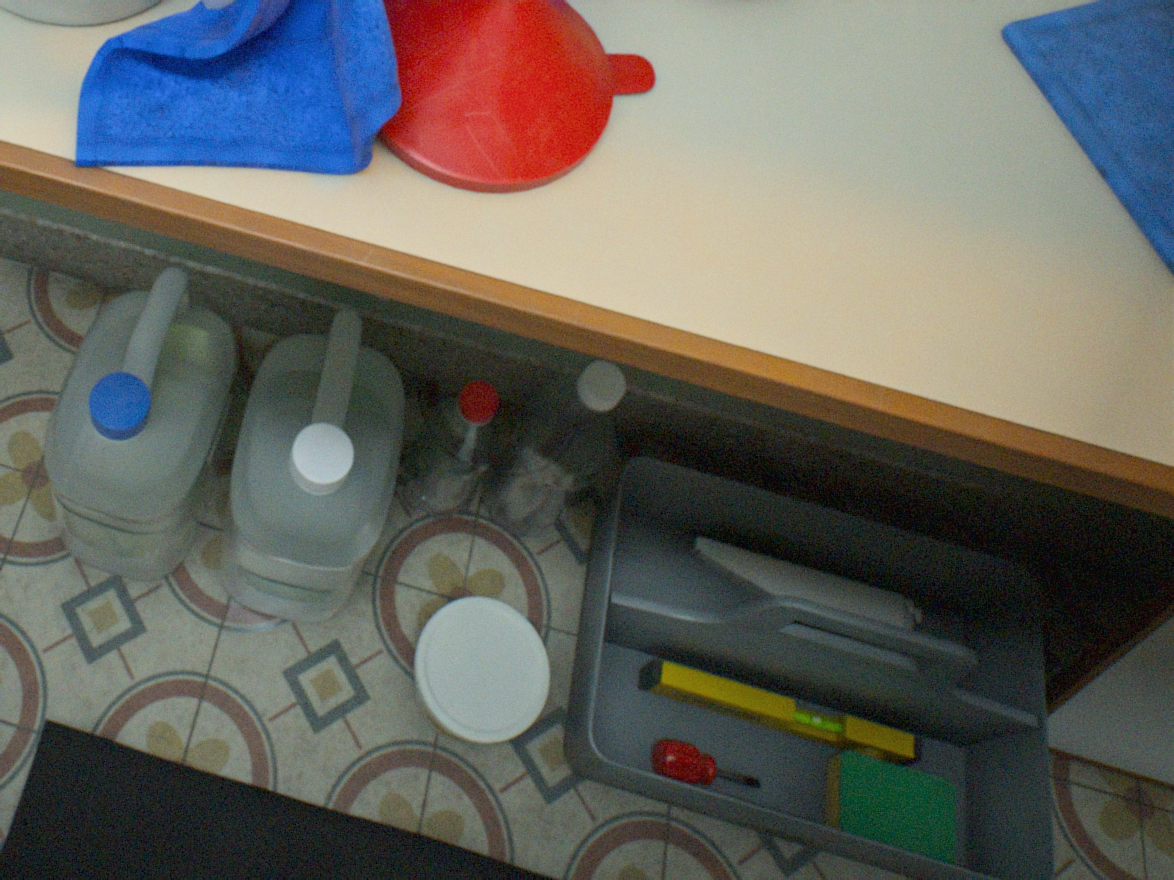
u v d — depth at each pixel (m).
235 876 1.076
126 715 1.138
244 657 1.172
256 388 1.082
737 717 1.171
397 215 0.458
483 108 0.454
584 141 0.471
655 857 1.114
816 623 1.029
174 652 1.169
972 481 1.217
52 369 1.302
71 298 1.345
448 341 1.256
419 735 1.149
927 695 1.093
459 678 1.100
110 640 1.170
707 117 0.492
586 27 0.497
